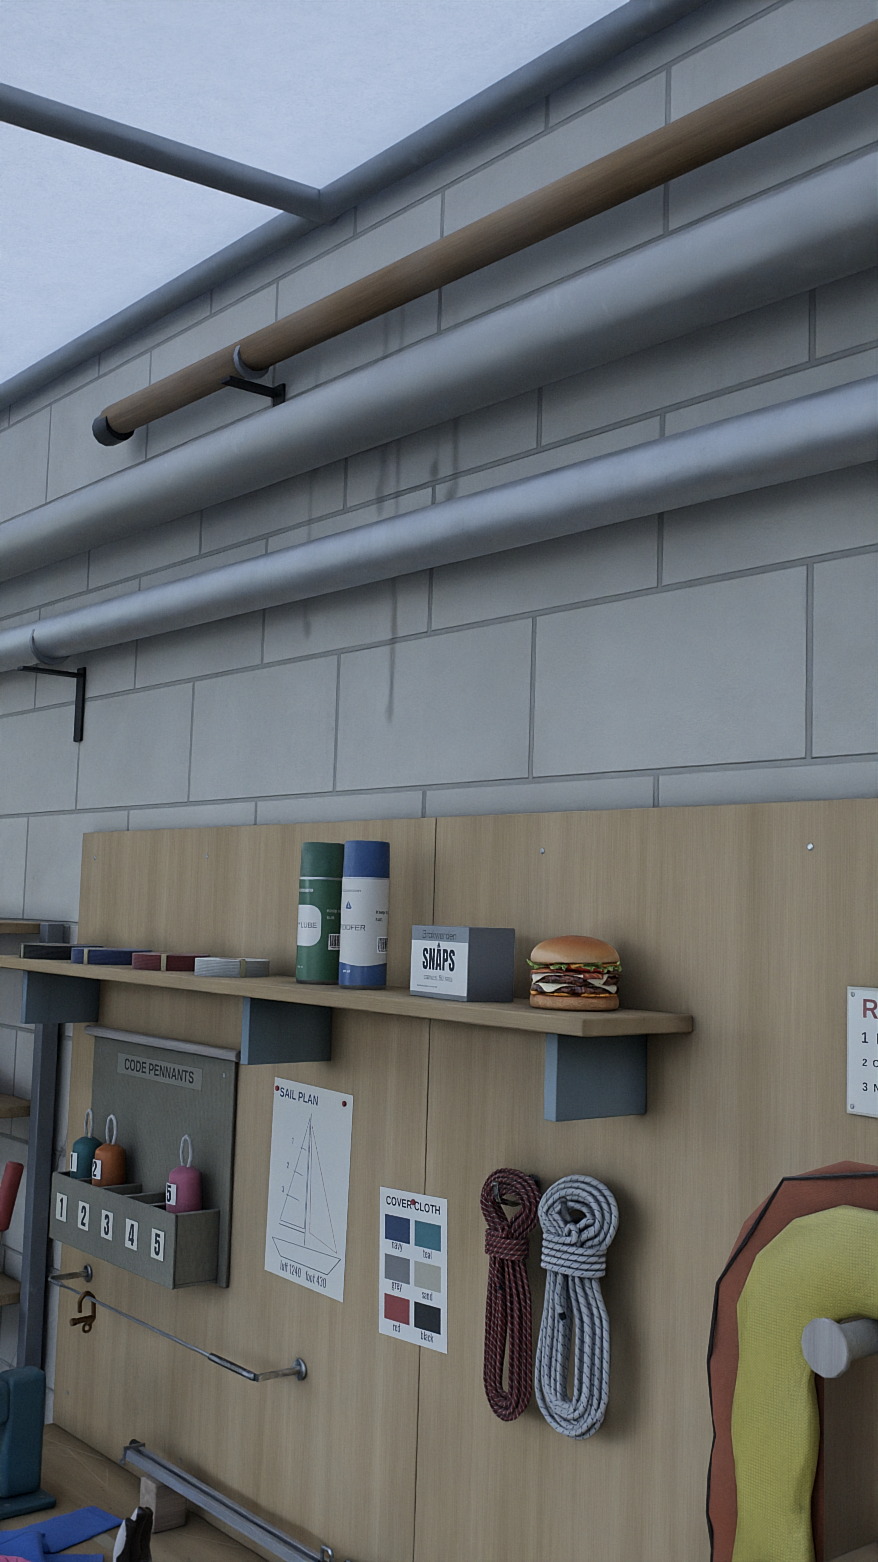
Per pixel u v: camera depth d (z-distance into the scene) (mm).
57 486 3237
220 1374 2425
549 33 1999
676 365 1859
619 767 1878
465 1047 2027
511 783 2032
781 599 1704
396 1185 2117
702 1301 1682
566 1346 1778
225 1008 2503
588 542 1954
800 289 1626
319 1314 2233
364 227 2411
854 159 1523
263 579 2351
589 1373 1732
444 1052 2060
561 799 1954
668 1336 1716
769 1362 1465
